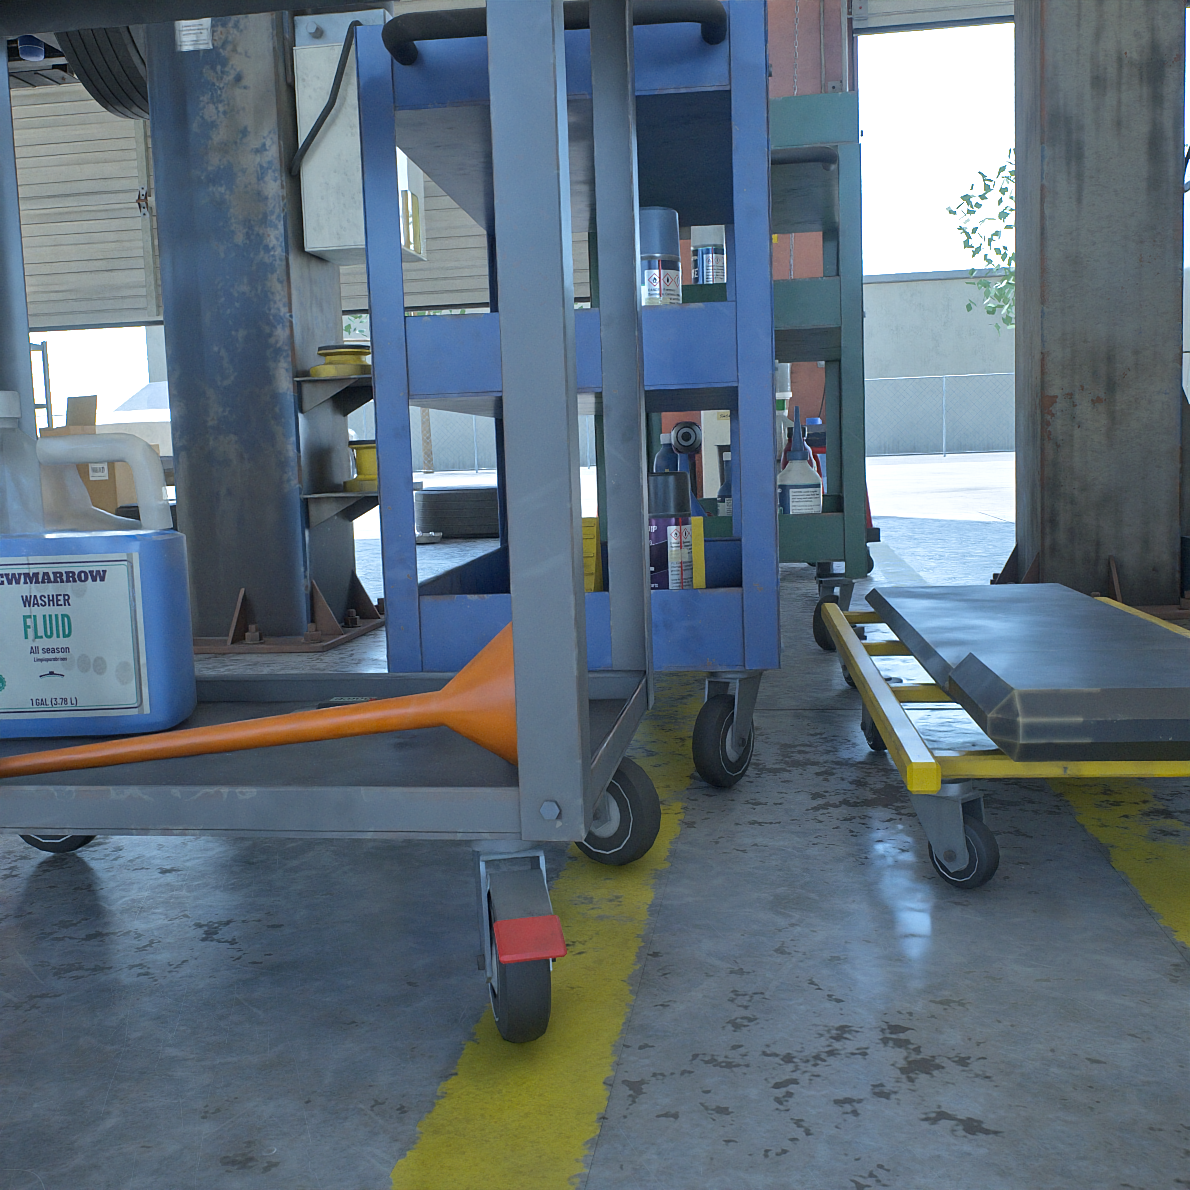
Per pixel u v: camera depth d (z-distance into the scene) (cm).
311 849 118.7
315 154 247.4
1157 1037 75.7
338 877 110.4
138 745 90.9
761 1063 74.3
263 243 246.2
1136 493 253.7
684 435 246.7
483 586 188.2
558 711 74.0
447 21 118.6
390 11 252.1
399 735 103.7
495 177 71.3
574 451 74.1
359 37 128.1
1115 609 159.2
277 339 247.8
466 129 137.0
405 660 134.3
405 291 649.5
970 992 82.8
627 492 113.6
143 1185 63.9
